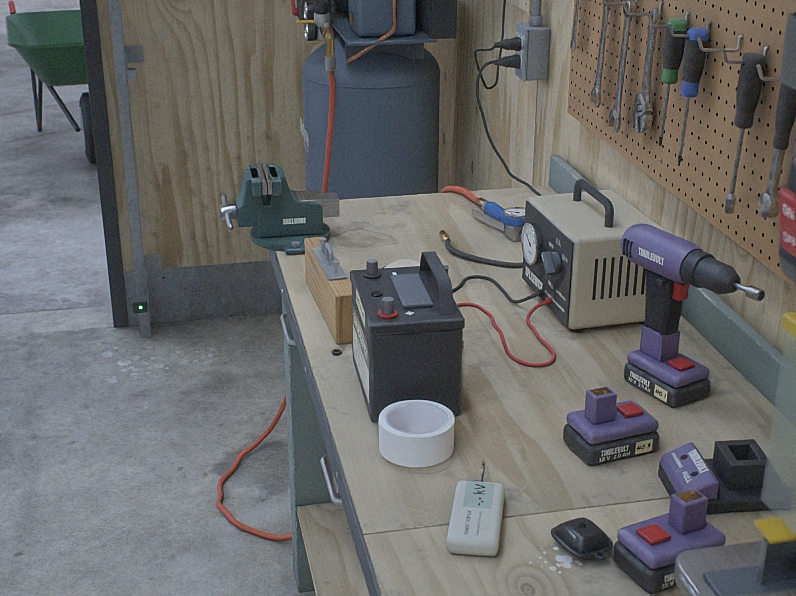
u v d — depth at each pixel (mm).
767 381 1703
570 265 1860
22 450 3301
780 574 990
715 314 1849
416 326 1595
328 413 1672
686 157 1898
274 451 3298
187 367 3763
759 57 1607
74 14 6191
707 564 1026
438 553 1373
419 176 3248
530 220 2013
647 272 1699
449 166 3602
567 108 2528
